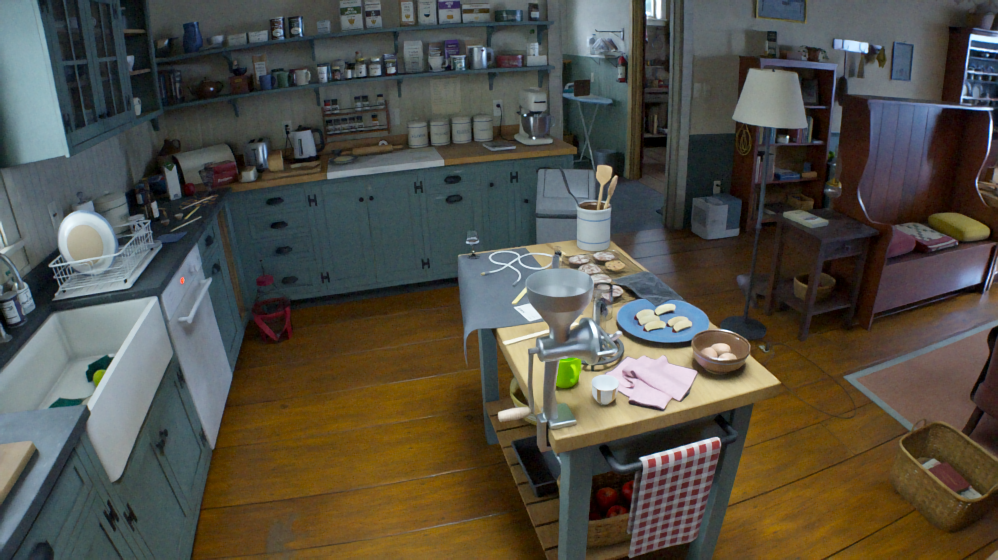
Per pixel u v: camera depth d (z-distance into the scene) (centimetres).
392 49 367.5
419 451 239.7
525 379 137.7
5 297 154.1
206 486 216.2
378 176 341.6
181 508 174.3
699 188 474.8
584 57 706.6
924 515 177.8
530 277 112.5
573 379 131.0
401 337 330.7
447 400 273.4
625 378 135.1
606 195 584.1
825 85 446.5
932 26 473.7
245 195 323.6
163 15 314.6
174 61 329.2
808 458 219.6
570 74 763.7
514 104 405.2
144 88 271.5
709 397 127.0
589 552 159.6
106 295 179.2
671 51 429.0
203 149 340.4
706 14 412.7
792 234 304.0
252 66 346.4
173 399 190.7
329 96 368.8
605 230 209.2
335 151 370.4
